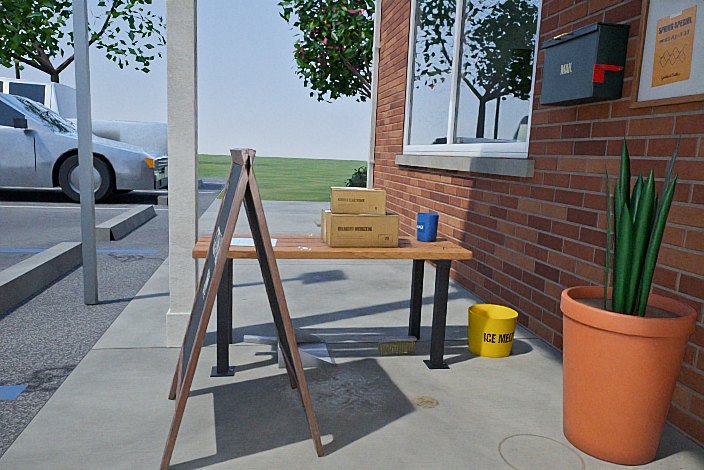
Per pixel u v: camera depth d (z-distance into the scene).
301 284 3.110
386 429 1.506
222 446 1.386
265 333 2.254
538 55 2.375
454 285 3.241
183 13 1.872
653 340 1.281
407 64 4.478
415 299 2.221
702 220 1.492
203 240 1.913
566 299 1.424
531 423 1.575
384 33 5.275
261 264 1.634
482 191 2.949
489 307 2.234
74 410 1.540
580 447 1.432
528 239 2.442
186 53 1.896
